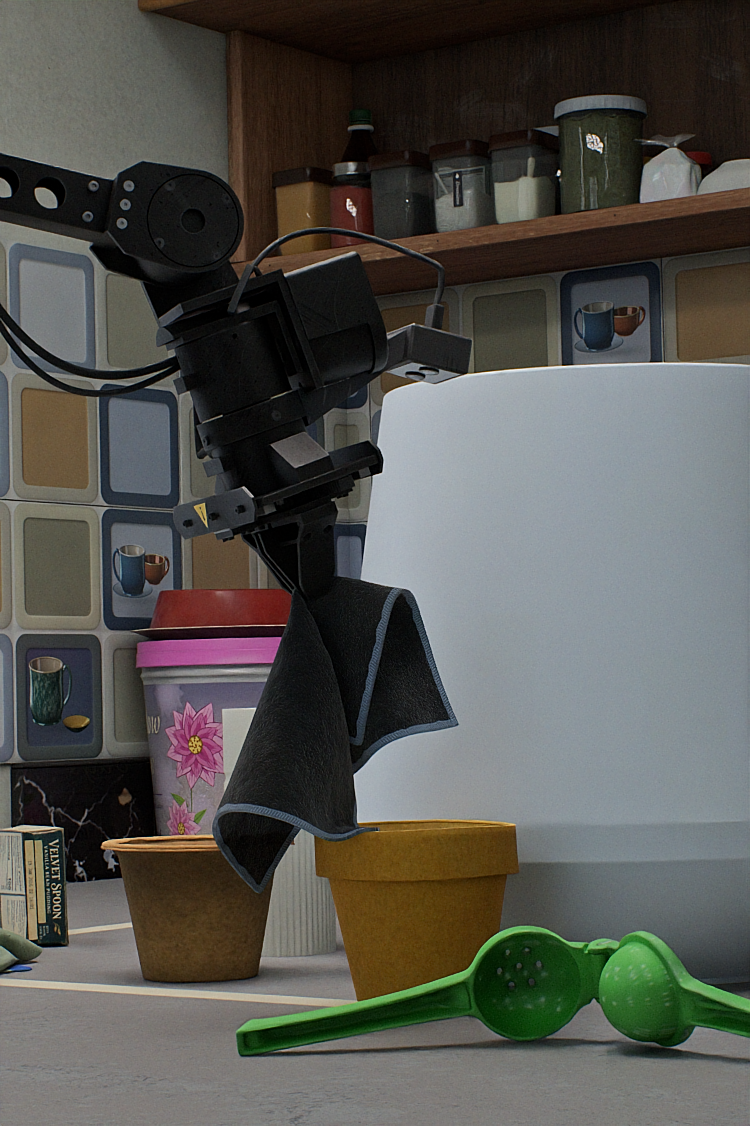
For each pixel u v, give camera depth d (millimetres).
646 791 1613
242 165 3434
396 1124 1150
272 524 1554
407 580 1711
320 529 1535
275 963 1864
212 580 3380
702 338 3312
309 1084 1275
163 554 3305
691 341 3321
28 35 3163
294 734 1524
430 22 3430
